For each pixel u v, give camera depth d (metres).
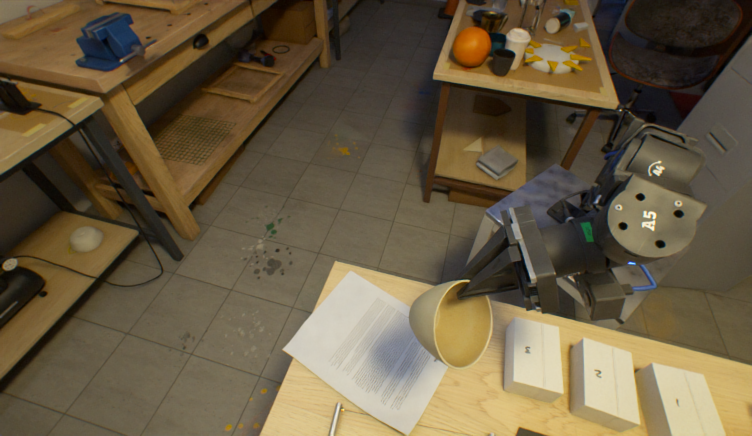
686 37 2.227
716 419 0.581
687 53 3.159
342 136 2.415
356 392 0.648
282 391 0.646
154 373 1.388
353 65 3.081
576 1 2.049
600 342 0.721
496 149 1.936
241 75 2.442
